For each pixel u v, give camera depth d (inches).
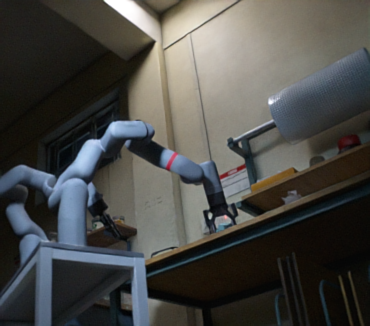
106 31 128.34
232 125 108.55
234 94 111.49
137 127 70.50
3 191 79.33
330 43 98.77
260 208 91.77
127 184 124.64
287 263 59.31
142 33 130.44
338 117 82.79
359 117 88.62
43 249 49.45
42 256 49.00
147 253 107.19
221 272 78.07
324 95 81.36
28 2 132.69
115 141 68.79
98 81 151.27
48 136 160.64
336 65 81.50
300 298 57.71
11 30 140.93
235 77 113.20
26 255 75.01
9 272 146.61
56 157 164.22
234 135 107.14
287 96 85.67
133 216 118.97
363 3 96.68
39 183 78.66
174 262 69.37
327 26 100.79
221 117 111.60
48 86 165.02
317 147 92.38
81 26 125.74
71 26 142.64
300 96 83.85
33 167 158.77
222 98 113.53
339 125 90.85
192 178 72.95
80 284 62.01
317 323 56.16
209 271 76.93
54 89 166.76
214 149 109.52
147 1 137.59
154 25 136.58
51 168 162.22
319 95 81.82
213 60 120.21
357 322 54.72
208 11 128.45
